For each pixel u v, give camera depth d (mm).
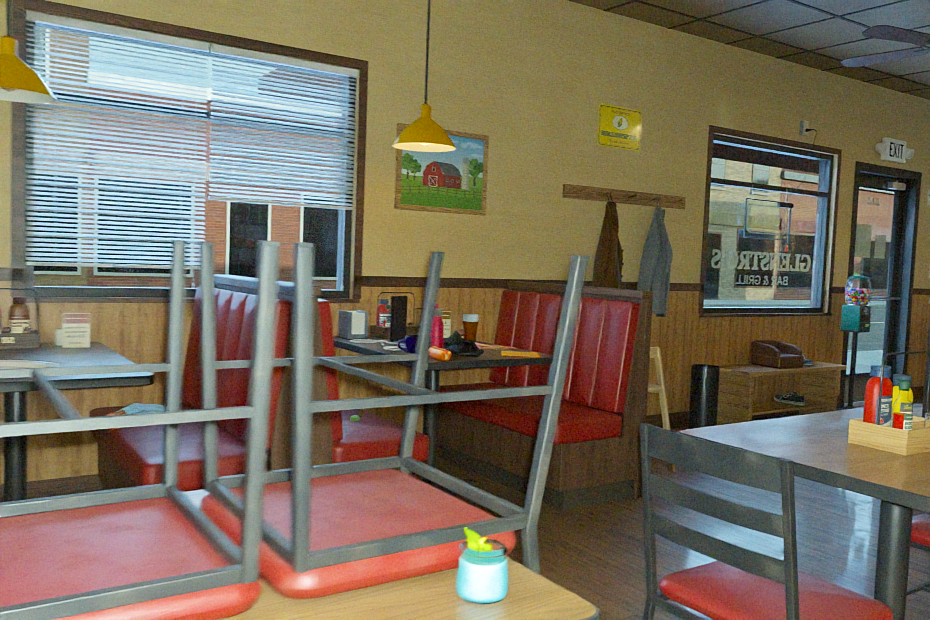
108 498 1223
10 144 3494
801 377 6750
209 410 913
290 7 4134
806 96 6564
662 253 5567
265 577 1036
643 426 1867
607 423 3988
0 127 3469
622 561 3259
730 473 1663
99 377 2712
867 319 6783
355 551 1034
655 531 1887
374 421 3590
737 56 6062
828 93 6726
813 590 1875
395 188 4535
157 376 3906
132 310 3820
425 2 4564
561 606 1050
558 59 5122
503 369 4832
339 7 4282
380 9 4414
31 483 3632
